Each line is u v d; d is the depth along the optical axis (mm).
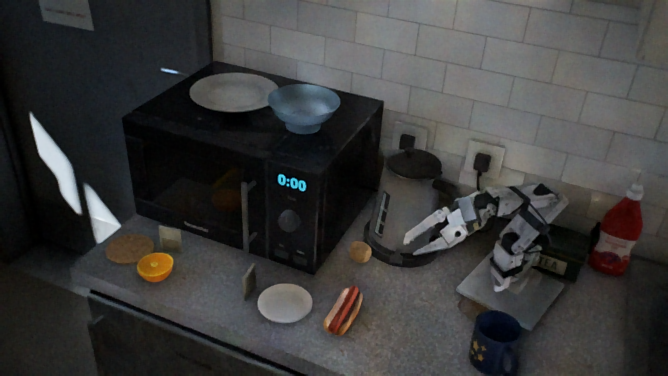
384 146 1570
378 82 1487
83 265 1313
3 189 2489
